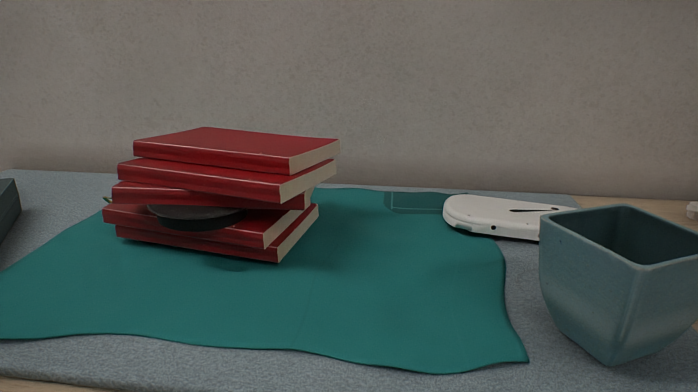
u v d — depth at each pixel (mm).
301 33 643
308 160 443
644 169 655
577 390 299
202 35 658
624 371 316
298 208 425
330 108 674
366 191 630
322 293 403
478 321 363
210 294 399
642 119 632
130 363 319
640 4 584
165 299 390
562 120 644
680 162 646
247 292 401
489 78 636
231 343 338
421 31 625
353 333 351
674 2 579
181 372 312
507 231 495
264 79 670
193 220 413
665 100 620
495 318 367
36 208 576
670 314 294
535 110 644
